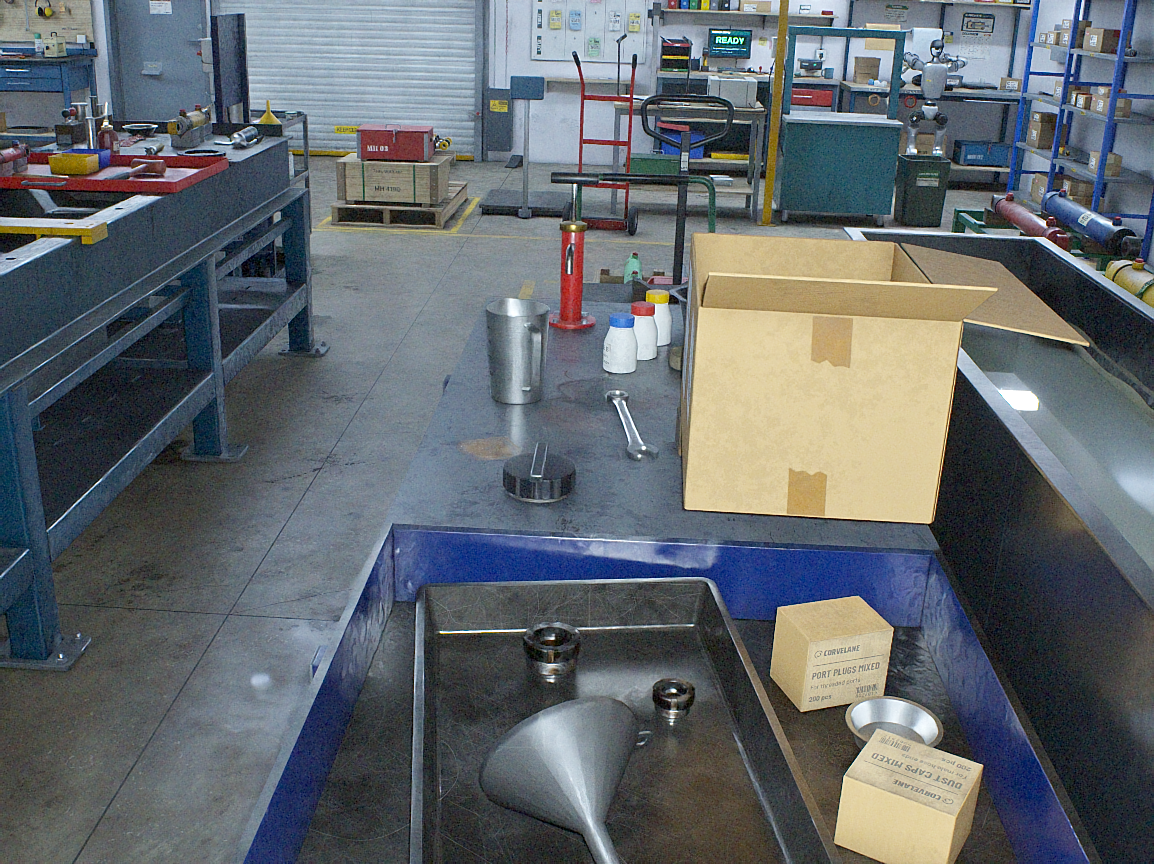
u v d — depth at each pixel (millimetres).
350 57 11104
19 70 10647
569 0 10864
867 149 8721
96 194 4614
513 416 2012
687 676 1492
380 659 1513
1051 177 8877
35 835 2441
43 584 3005
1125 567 1087
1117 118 7855
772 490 1519
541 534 1606
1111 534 1153
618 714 1175
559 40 10996
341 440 4574
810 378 1462
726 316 1442
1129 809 1079
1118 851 1096
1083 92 8566
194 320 4175
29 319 3043
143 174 4290
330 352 5610
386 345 5740
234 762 2702
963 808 1150
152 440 3695
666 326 2409
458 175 10567
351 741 1350
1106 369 2120
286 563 3620
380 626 1557
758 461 1506
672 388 2174
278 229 5139
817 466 1502
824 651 1406
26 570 2911
